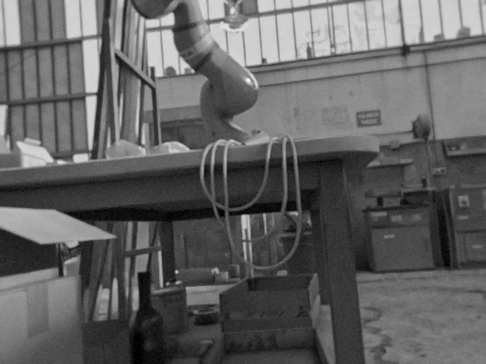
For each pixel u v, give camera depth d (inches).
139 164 30.49
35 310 25.47
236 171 32.74
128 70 120.00
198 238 224.82
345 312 30.70
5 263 25.37
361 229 213.38
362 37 229.98
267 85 223.28
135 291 199.63
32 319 25.17
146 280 39.03
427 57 215.87
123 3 117.40
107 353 38.07
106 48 105.49
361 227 213.46
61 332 27.75
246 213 83.92
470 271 178.17
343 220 31.21
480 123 210.16
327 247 31.21
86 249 104.17
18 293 24.37
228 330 60.45
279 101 223.90
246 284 76.40
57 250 30.94
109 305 114.93
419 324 100.18
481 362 73.20
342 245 31.09
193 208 82.49
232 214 84.27
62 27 256.92
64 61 255.10
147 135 231.91
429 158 211.39
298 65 224.09
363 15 230.84
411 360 75.92
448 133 211.68
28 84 256.89
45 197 34.59
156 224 133.24
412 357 77.46
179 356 54.53
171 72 235.32
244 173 32.64
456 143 210.30
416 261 187.29
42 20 258.90
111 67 104.94
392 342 87.35
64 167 31.20
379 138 215.75
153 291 68.53
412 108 214.84
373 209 191.24
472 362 73.36
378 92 217.62
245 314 73.63
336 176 31.53
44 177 31.34
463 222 183.87
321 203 31.58
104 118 107.78
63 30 256.68
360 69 219.72
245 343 53.03
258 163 30.68
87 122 249.60
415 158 212.74
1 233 25.23
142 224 231.47
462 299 125.48
